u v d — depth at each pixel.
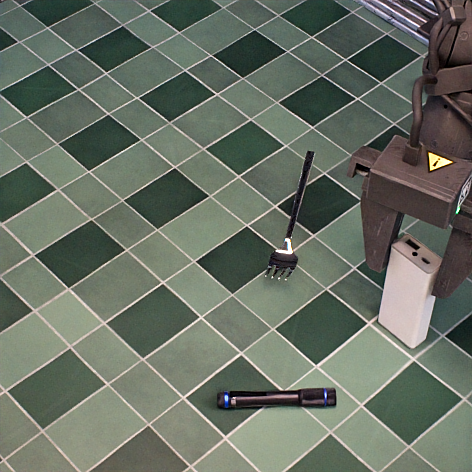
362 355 0.999
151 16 1.322
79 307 1.031
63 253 1.075
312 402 0.953
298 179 1.145
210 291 1.046
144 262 1.068
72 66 1.260
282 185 1.139
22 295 1.040
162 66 1.262
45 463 0.923
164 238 1.089
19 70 1.254
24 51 1.276
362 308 1.034
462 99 0.837
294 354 0.999
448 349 1.005
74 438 0.939
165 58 1.271
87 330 1.014
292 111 1.214
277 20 1.320
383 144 1.181
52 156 1.163
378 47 1.289
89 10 1.328
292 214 1.100
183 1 1.342
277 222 1.105
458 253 0.906
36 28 1.304
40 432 0.942
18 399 0.964
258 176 1.147
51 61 1.265
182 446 0.935
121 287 1.047
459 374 0.987
